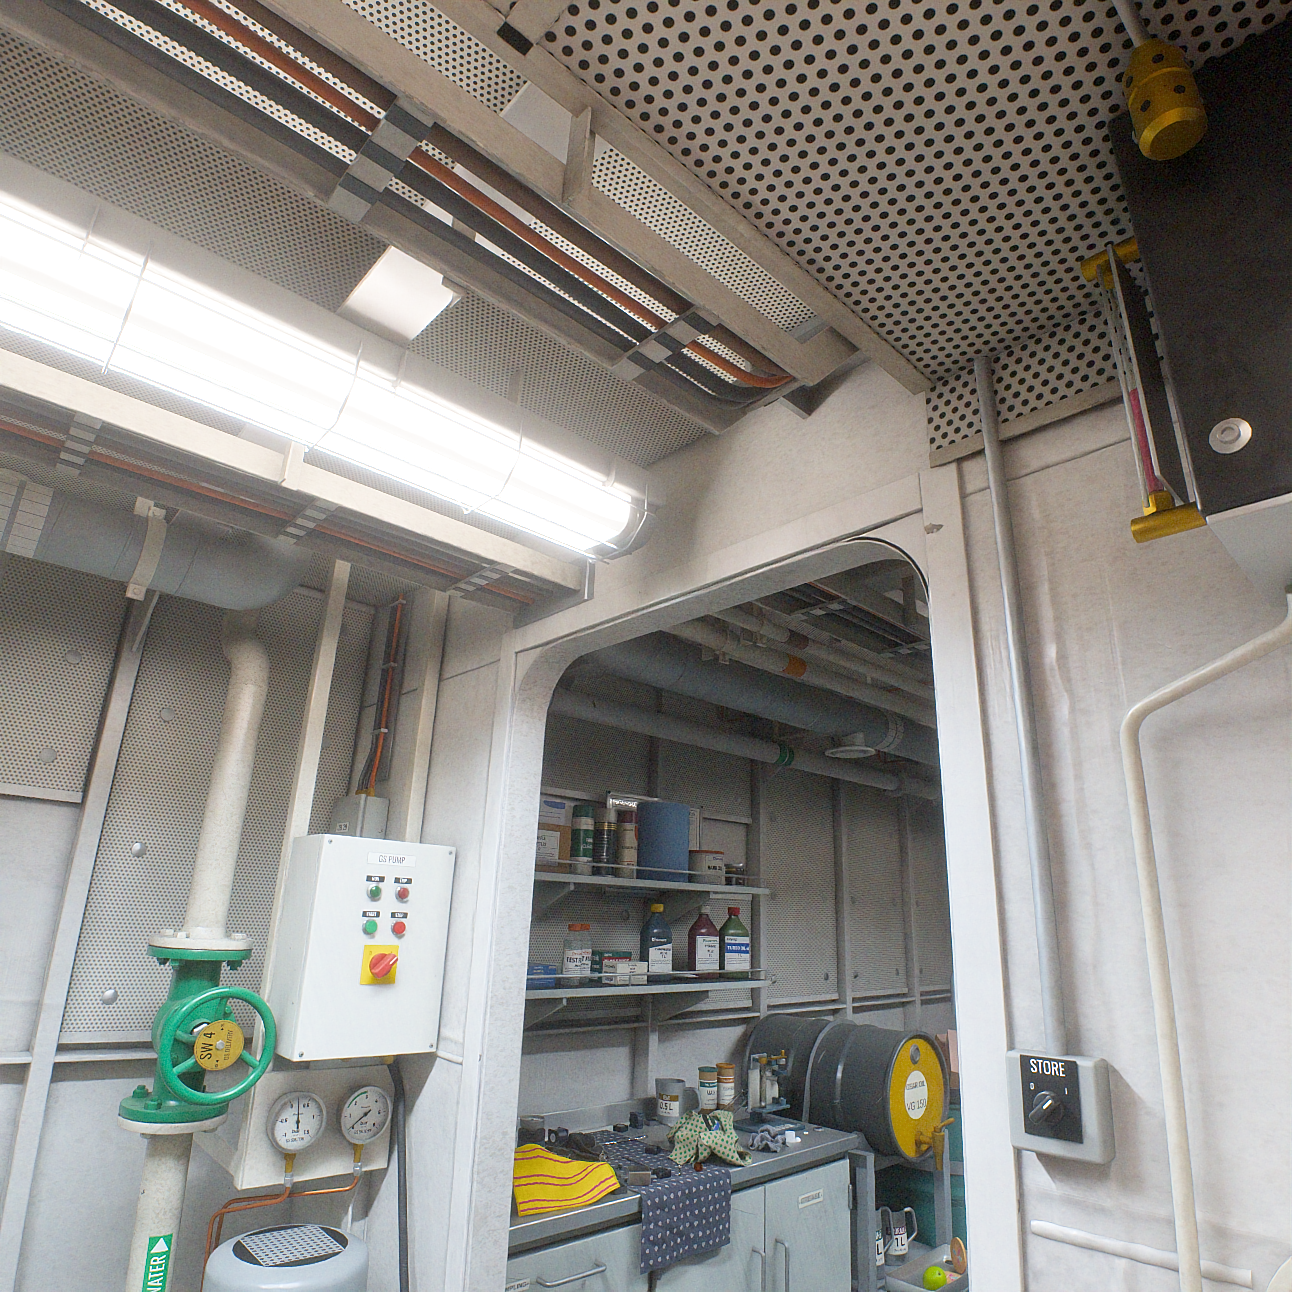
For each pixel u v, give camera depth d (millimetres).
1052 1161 718
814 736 3064
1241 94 577
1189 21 576
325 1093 1475
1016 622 855
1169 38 590
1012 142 689
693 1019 2667
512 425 1087
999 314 895
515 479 1105
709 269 998
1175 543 773
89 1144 1565
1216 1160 628
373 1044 1409
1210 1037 655
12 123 808
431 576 1506
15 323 797
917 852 3920
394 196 683
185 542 1445
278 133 619
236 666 1650
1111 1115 687
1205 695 723
